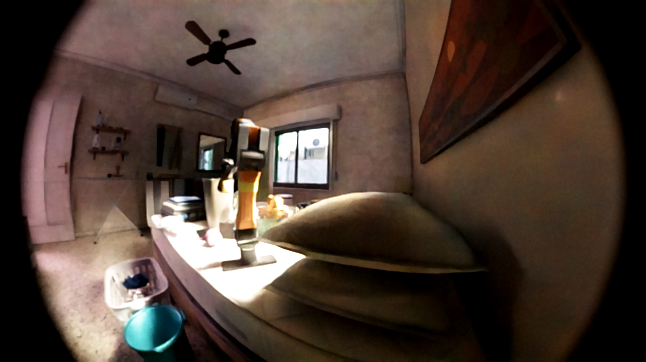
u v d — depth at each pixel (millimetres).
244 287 361
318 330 246
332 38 1544
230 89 2590
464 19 208
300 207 1354
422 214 272
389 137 2234
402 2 867
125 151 1324
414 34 882
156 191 1317
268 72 2228
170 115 2032
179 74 1746
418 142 1543
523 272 136
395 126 2190
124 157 1379
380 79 2242
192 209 881
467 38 236
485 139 309
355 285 276
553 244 87
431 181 991
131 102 1325
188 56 1437
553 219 95
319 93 2708
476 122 308
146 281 605
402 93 2113
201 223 868
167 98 1828
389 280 269
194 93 2375
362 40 1541
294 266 359
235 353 319
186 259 444
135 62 1057
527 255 137
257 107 3398
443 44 397
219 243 623
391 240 229
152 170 1852
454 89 419
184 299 494
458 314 228
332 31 1426
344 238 256
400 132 2163
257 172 444
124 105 1228
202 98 2571
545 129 107
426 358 152
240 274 420
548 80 75
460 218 477
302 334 238
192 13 819
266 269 473
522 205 172
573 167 63
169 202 861
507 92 163
